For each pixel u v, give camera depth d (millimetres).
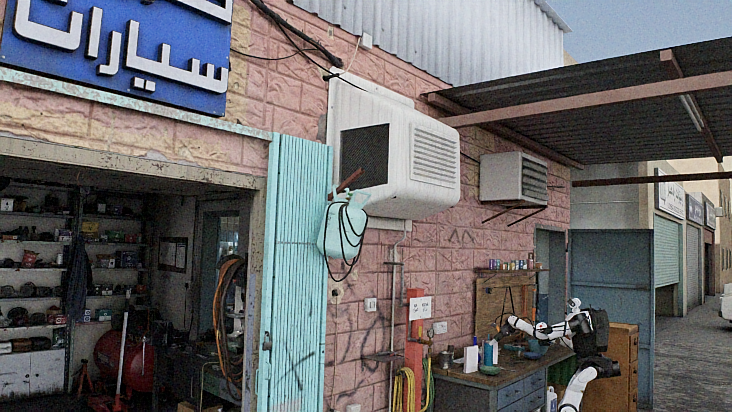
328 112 2989
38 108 1805
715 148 4652
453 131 3196
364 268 3231
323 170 2842
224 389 3155
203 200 5292
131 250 6182
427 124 2962
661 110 3785
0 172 2200
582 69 3026
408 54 3625
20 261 5220
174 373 3682
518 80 3306
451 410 3575
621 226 10604
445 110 4042
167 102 2143
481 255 4446
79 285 5326
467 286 4242
